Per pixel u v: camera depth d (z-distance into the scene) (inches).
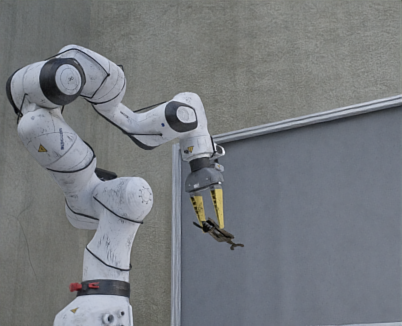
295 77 119.11
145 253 126.13
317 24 119.51
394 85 109.32
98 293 63.96
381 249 99.45
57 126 63.58
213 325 111.18
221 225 75.15
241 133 116.05
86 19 148.24
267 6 125.98
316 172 108.12
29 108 63.96
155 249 125.20
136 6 143.23
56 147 63.44
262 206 111.84
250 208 112.80
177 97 76.93
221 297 111.69
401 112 103.25
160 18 138.90
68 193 66.46
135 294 124.97
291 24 122.29
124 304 64.70
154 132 74.98
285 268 106.70
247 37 126.54
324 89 115.60
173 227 118.28
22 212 123.58
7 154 122.79
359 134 105.85
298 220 107.73
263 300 107.58
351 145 106.12
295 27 121.69
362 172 104.02
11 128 124.62
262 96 121.62
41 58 134.30
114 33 144.56
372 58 112.48
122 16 144.61
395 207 100.05
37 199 127.25
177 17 136.61
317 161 108.52
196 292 114.23
